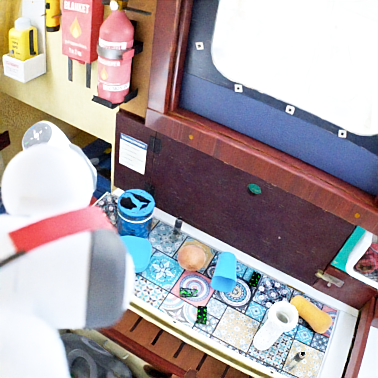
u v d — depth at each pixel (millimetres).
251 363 772
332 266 897
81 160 431
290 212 861
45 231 308
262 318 885
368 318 835
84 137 1852
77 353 1042
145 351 1055
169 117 871
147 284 911
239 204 929
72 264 300
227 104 836
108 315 310
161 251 996
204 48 778
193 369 1034
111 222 1043
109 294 305
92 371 1035
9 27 983
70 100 1045
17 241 292
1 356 214
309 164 814
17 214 351
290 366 761
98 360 1098
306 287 973
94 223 340
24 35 880
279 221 895
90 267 302
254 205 906
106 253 317
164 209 1096
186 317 857
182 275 948
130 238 964
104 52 758
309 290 967
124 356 1190
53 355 247
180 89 869
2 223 306
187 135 875
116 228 1029
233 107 832
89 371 1073
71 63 908
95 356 1107
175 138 899
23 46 902
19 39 885
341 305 939
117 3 696
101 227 345
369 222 750
